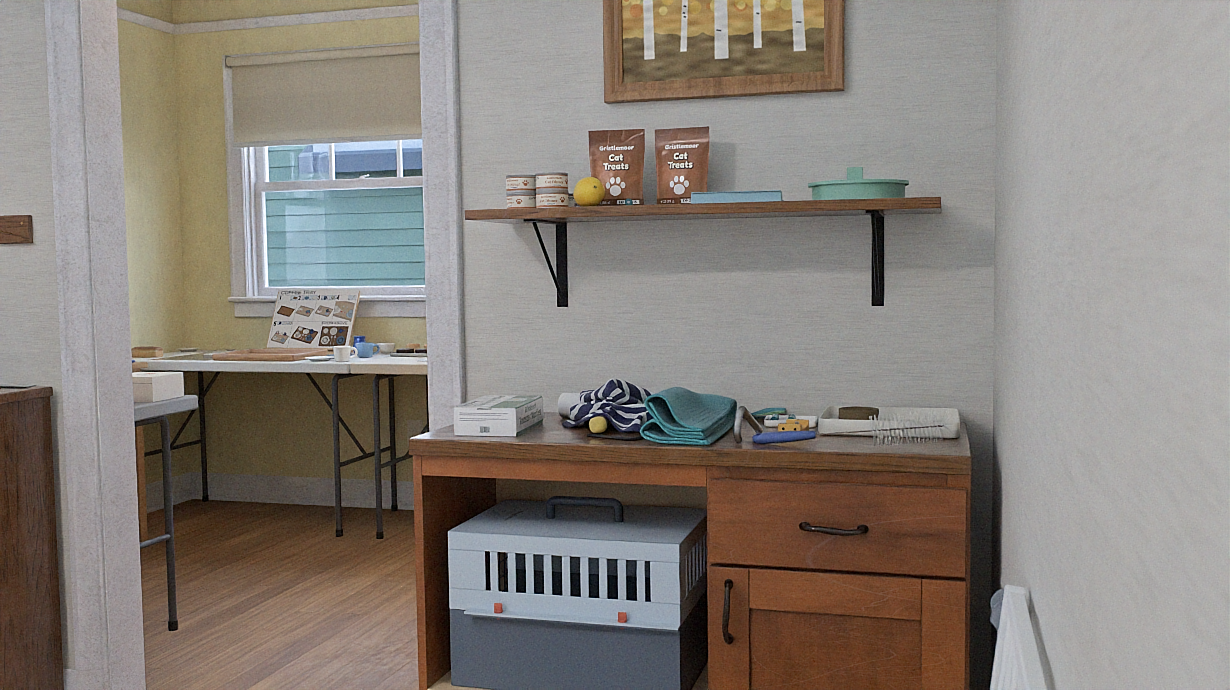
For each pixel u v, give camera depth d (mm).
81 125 2742
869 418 2163
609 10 2355
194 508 5435
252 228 5521
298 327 5304
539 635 2126
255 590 4030
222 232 5534
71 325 2783
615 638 2085
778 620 1958
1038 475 1202
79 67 2733
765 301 2333
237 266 5507
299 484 5500
